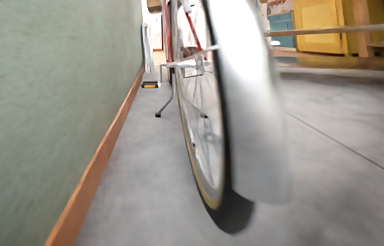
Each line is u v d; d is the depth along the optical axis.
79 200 0.384
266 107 0.135
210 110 0.913
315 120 0.734
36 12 0.315
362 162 0.495
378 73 1.313
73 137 0.400
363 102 0.862
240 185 0.145
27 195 0.259
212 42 0.189
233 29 0.153
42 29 0.327
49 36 0.346
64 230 0.323
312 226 0.347
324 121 0.721
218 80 0.180
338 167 0.485
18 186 0.245
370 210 0.368
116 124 0.722
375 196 0.396
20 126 0.258
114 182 0.496
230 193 0.183
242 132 0.139
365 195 0.400
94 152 0.506
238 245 0.326
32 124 0.281
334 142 0.588
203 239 0.340
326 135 0.629
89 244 0.348
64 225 0.324
